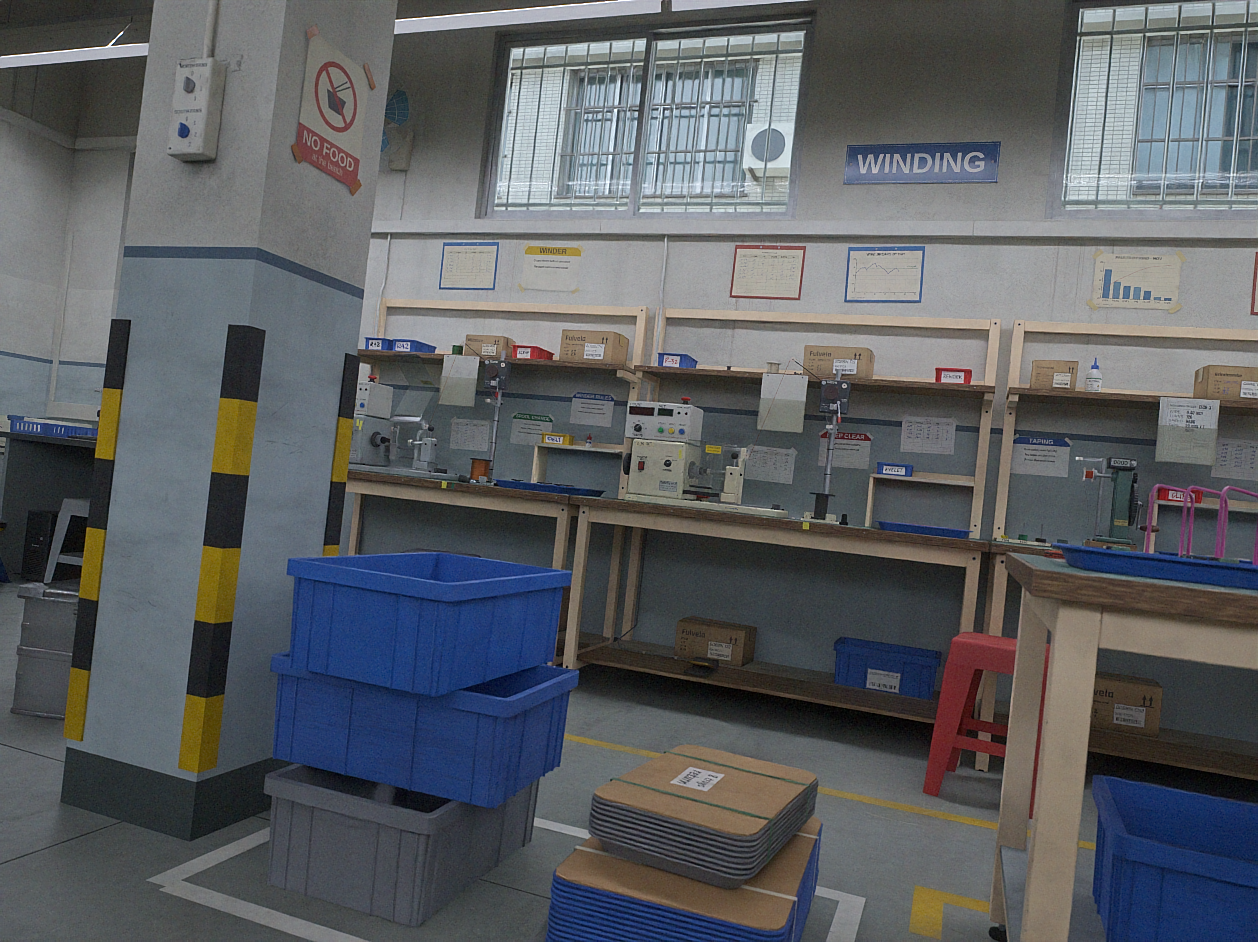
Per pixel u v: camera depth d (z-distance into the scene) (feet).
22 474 15.621
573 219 14.541
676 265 13.921
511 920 5.490
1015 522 12.137
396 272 15.610
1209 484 11.404
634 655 12.472
